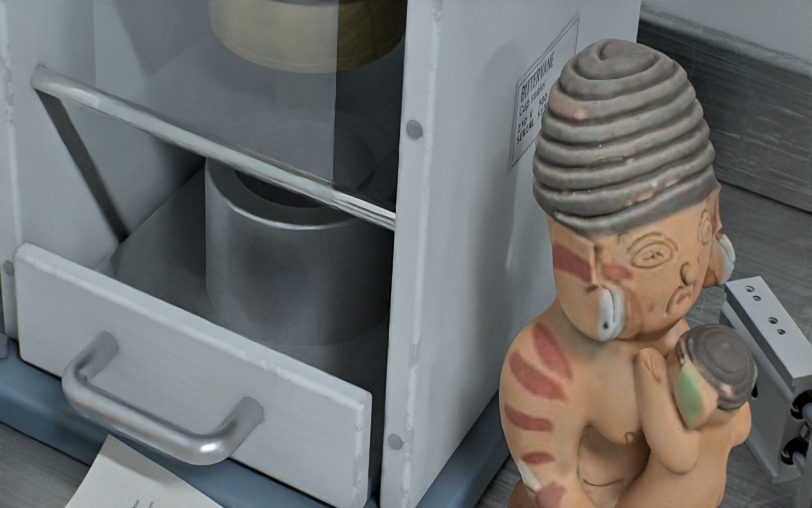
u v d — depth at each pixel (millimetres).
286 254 832
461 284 772
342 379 842
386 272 867
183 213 937
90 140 870
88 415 787
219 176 850
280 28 776
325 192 754
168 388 812
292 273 837
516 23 744
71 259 884
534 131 803
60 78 806
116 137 891
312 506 798
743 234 1018
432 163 700
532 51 773
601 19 852
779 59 1006
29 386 848
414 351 745
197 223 931
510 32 741
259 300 849
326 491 790
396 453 775
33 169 832
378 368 850
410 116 691
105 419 779
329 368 848
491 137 755
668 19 1034
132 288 810
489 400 856
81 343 828
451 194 729
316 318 851
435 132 694
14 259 826
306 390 768
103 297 807
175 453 766
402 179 707
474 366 820
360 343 863
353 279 848
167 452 769
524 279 854
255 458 803
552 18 785
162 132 784
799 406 836
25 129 817
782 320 859
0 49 787
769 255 1004
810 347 844
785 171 1033
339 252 835
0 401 847
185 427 818
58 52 824
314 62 783
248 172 770
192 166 971
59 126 841
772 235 1019
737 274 988
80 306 817
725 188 1053
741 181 1050
